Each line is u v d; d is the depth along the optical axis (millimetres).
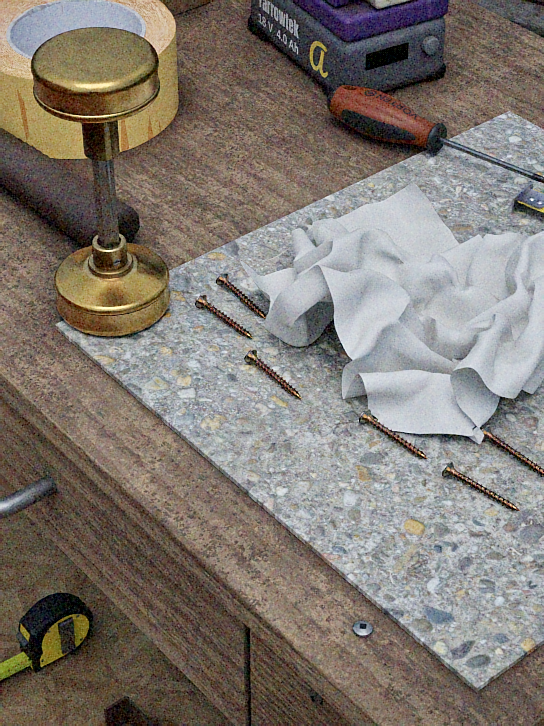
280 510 677
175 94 930
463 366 686
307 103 947
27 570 1436
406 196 832
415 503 680
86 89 678
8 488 857
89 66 689
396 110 895
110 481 702
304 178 883
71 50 700
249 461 700
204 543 665
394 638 625
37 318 785
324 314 769
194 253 828
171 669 1348
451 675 611
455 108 943
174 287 800
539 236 755
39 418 738
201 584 706
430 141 884
